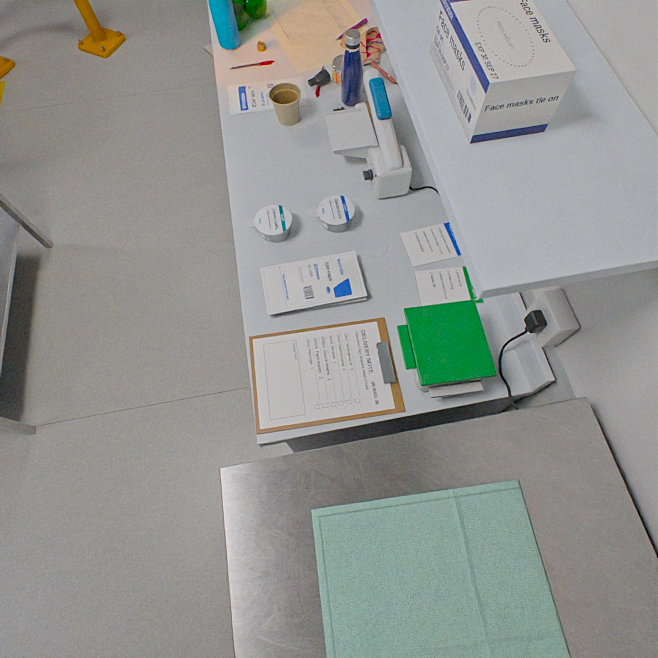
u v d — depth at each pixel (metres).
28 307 2.064
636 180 0.523
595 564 0.644
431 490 0.689
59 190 2.356
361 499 0.685
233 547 0.659
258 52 1.426
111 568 1.610
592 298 0.738
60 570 1.609
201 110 2.595
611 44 0.602
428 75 0.604
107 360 1.949
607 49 0.611
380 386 0.953
